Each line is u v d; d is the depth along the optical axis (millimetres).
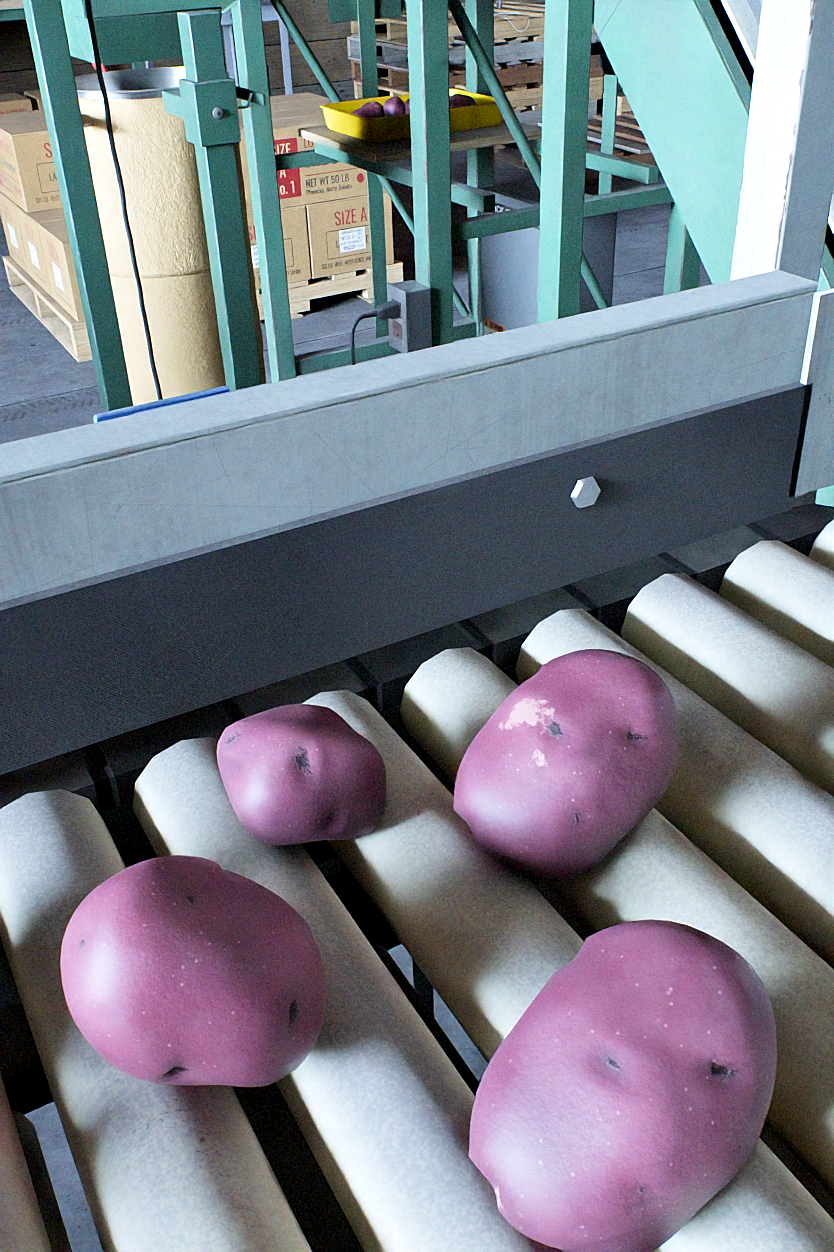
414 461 484
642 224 4971
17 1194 320
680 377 536
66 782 477
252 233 3831
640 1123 268
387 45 6768
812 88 647
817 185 683
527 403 499
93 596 433
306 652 496
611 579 600
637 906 397
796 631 555
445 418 481
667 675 501
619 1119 269
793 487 605
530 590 545
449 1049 539
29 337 3980
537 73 6800
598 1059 278
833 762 467
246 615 472
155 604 448
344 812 404
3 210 4267
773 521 647
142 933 301
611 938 307
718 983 288
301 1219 469
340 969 369
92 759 490
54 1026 364
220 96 1731
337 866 675
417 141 1892
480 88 2700
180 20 1697
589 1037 281
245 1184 312
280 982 312
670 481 557
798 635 554
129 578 437
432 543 502
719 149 1352
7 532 411
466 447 494
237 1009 304
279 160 2558
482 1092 292
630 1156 266
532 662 536
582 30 1474
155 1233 300
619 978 293
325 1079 341
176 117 1911
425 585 511
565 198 1580
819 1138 332
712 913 383
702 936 302
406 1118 323
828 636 539
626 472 539
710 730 464
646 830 417
